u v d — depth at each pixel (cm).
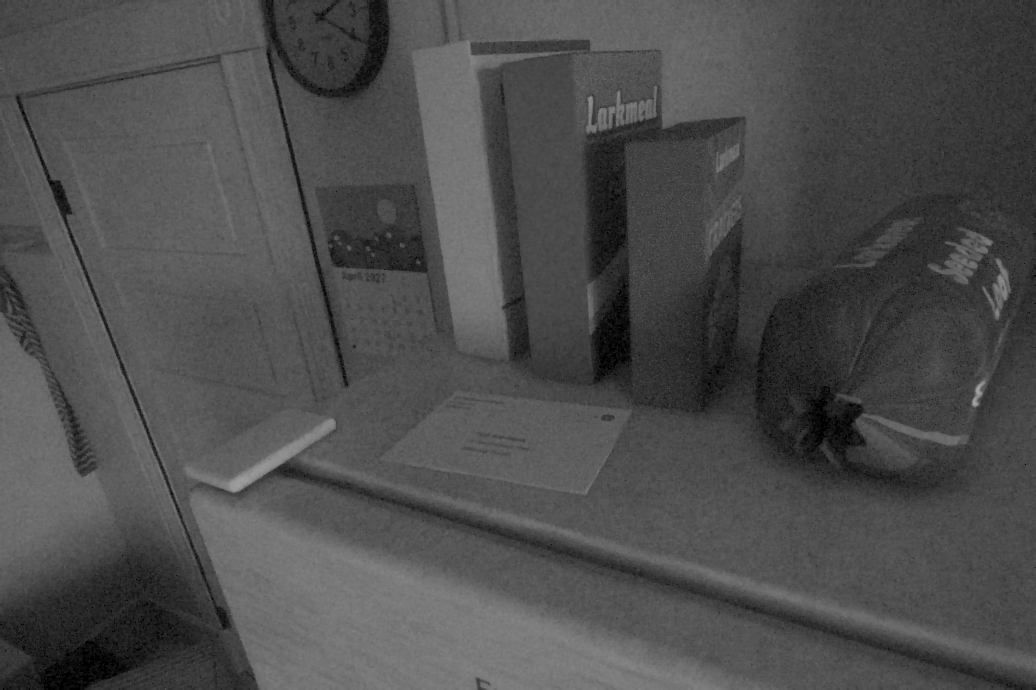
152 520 228.3
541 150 48.6
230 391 166.7
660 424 47.7
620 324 58.3
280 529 41.9
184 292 161.1
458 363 62.7
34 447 220.0
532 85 46.9
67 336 202.9
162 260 158.2
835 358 35.4
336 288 130.1
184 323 166.0
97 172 158.4
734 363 56.2
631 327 48.3
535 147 48.8
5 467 213.4
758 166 81.1
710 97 80.7
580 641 31.0
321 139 116.2
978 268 38.5
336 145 114.9
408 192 110.4
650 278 46.1
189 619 245.5
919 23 67.6
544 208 50.5
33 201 174.7
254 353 155.4
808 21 72.4
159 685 141.8
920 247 40.1
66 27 137.1
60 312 198.6
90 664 238.9
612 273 55.3
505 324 60.5
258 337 151.9
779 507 37.4
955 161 70.8
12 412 213.2
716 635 29.9
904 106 71.1
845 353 35.1
